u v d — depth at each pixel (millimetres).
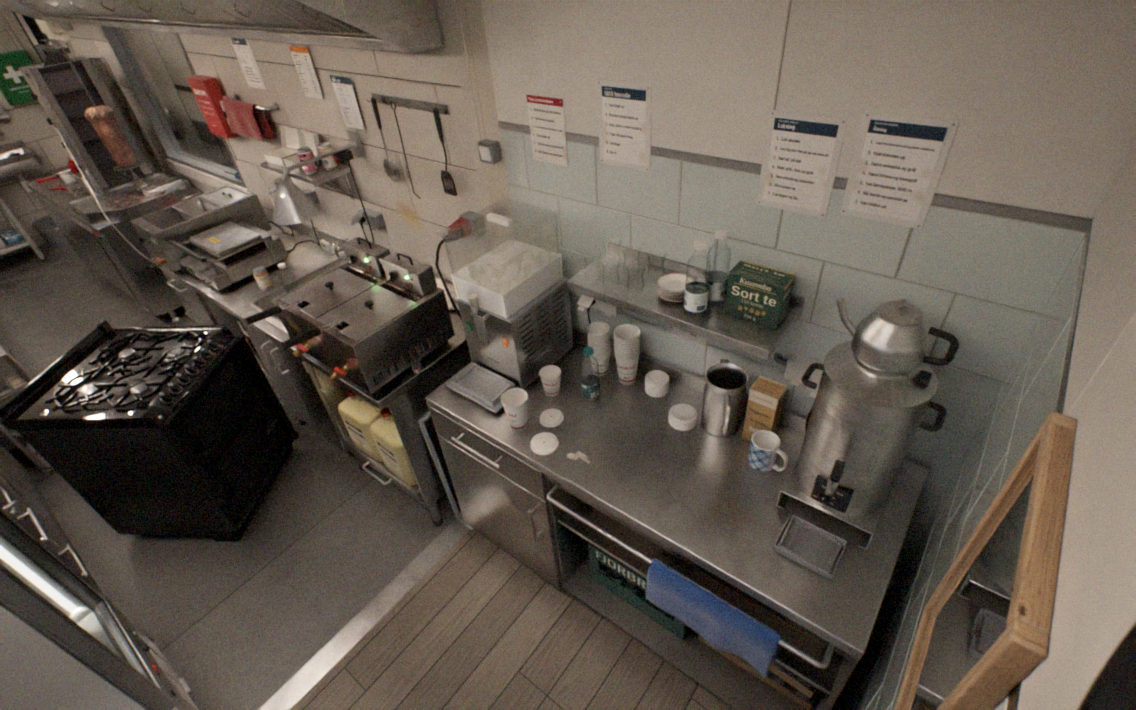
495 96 1875
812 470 1465
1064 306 993
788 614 1370
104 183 4080
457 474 2291
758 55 1302
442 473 2527
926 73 1126
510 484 2009
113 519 2650
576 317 2225
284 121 2854
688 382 1988
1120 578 388
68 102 3800
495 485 2101
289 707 2106
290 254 3182
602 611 2172
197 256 2800
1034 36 1002
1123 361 569
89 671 1547
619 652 2167
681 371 1982
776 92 1323
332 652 2254
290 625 2358
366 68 2220
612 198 1794
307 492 2912
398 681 2149
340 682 2163
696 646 2043
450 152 2171
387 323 2084
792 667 1568
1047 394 838
